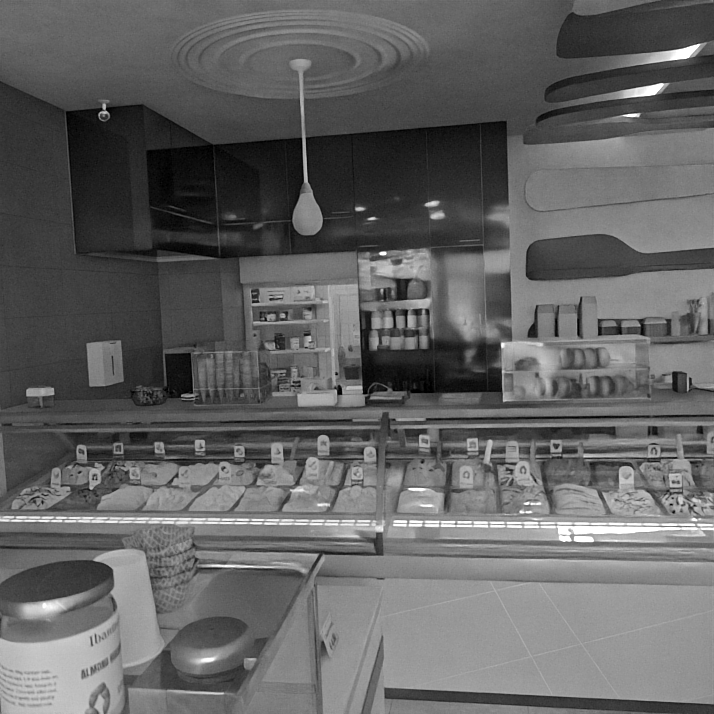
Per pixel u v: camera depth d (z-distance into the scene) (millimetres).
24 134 4243
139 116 4593
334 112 5021
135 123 4602
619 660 2967
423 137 5546
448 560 3045
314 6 3194
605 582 2933
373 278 6288
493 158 5471
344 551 3156
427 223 5593
